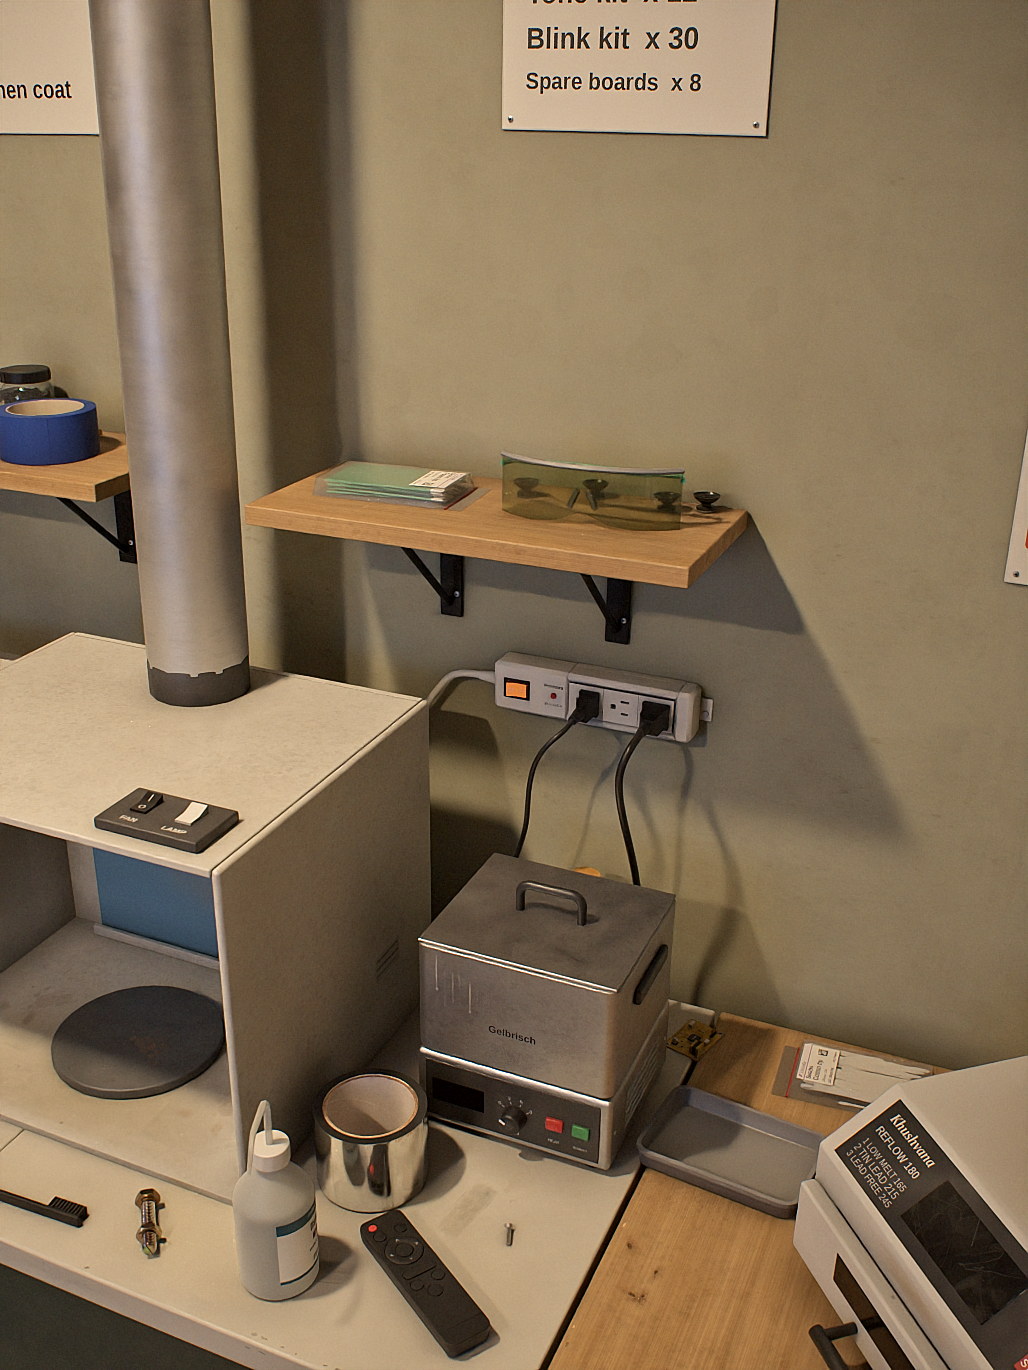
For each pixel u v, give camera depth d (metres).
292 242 1.337
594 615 1.352
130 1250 1.126
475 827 1.504
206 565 1.265
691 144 1.154
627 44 1.141
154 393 1.197
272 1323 1.060
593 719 1.357
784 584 1.262
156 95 1.101
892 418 1.169
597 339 1.249
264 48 1.276
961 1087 1.073
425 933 1.207
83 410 1.379
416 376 1.336
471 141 1.229
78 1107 1.275
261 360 1.400
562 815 1.452
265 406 1.418
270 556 1.484
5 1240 1.133
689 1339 1.052
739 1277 1.109
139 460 1.230
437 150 1.245
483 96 1.210
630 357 1.243
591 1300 1.086
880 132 1.091
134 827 1.077
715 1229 1.157
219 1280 1.099
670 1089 1.324
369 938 1.303
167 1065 1.315
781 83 1.107
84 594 1.612
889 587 1.223
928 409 1.154
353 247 1.313
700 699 1.333
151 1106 1.278
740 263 1.173
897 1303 0.969
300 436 1.414
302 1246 1.068
